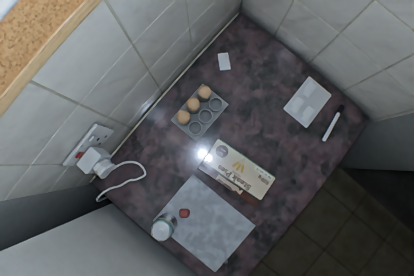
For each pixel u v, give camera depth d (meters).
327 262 1.653
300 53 0.832
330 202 1.688
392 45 0.535
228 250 0.791
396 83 0.620
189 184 0.809
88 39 0.357
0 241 0.538
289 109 0.826
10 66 0.259
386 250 1.657
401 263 1.649
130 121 0.760
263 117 0.826
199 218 0.800
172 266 0.824
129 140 0.820
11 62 0.257
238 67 0.840
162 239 0.685
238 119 0.825
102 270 0.543
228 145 0.768
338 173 1.704
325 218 1.679
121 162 0.814
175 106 0.829
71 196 0.759
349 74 0.736
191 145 0.819
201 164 0.764
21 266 0.389
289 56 0.843
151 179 0.810
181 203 0.804
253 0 0.762
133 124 0.801
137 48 0.496
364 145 1.031
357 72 0.701
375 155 1.027
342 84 0.804
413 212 1.679
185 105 0.826
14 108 0.321
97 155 0.600
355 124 0.824
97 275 0.515
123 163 0.757
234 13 0.838
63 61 0.344
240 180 0.760
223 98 0.831
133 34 0.447
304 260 1.655
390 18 0.485
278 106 0.829
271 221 0.799
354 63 0.680
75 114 0.471
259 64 0.841
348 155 1.240
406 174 1.702
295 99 0.829
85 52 0.372
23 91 0.315
